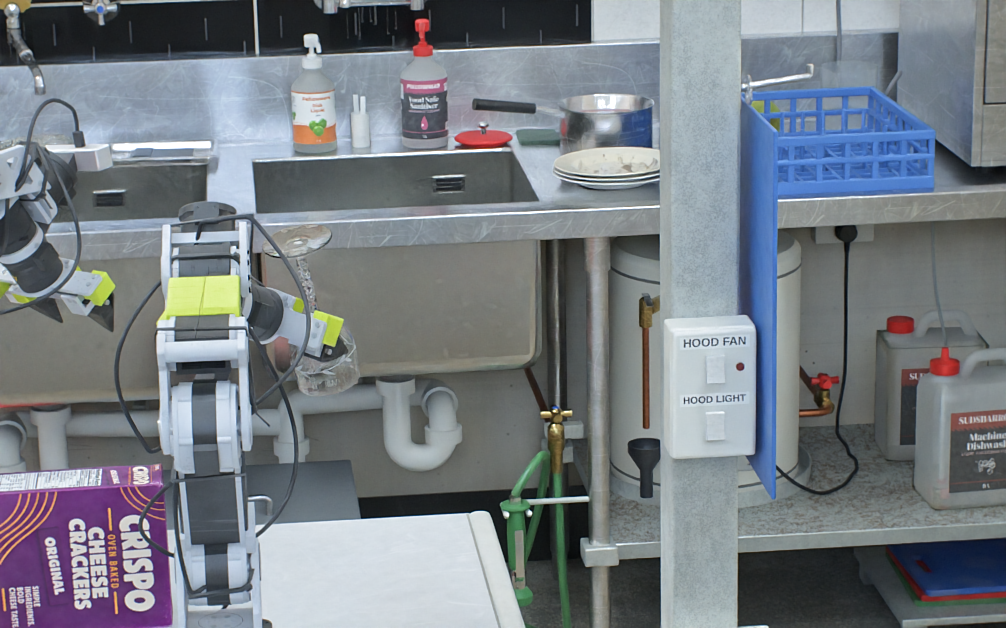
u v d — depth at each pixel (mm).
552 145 4836
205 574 2457
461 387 5149
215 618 2509
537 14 4954
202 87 4882
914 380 4891
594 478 4520
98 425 4842
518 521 4493
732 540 2319
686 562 2320
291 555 2907
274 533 2973
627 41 4956
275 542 2946
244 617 2510
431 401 4793
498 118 4959
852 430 5123
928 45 4734
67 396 4429
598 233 4353
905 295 5196
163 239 2489
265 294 2599
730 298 2256
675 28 2186
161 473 2701
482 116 4954
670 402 2242
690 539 2314
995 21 4435
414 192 4823
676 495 2302
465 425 5172
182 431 2313
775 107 4811
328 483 4734
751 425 2245
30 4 4843
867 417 5259
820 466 4925
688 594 2329
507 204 4402
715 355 2221
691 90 2202
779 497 4751
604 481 4522
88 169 2906
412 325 4455
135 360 4420
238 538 2454
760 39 4971
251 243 2528
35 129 4870
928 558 4977
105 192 4756
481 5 4937
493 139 4831
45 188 2815
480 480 5207
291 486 2554
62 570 2681
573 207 4351
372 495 5192
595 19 4969
